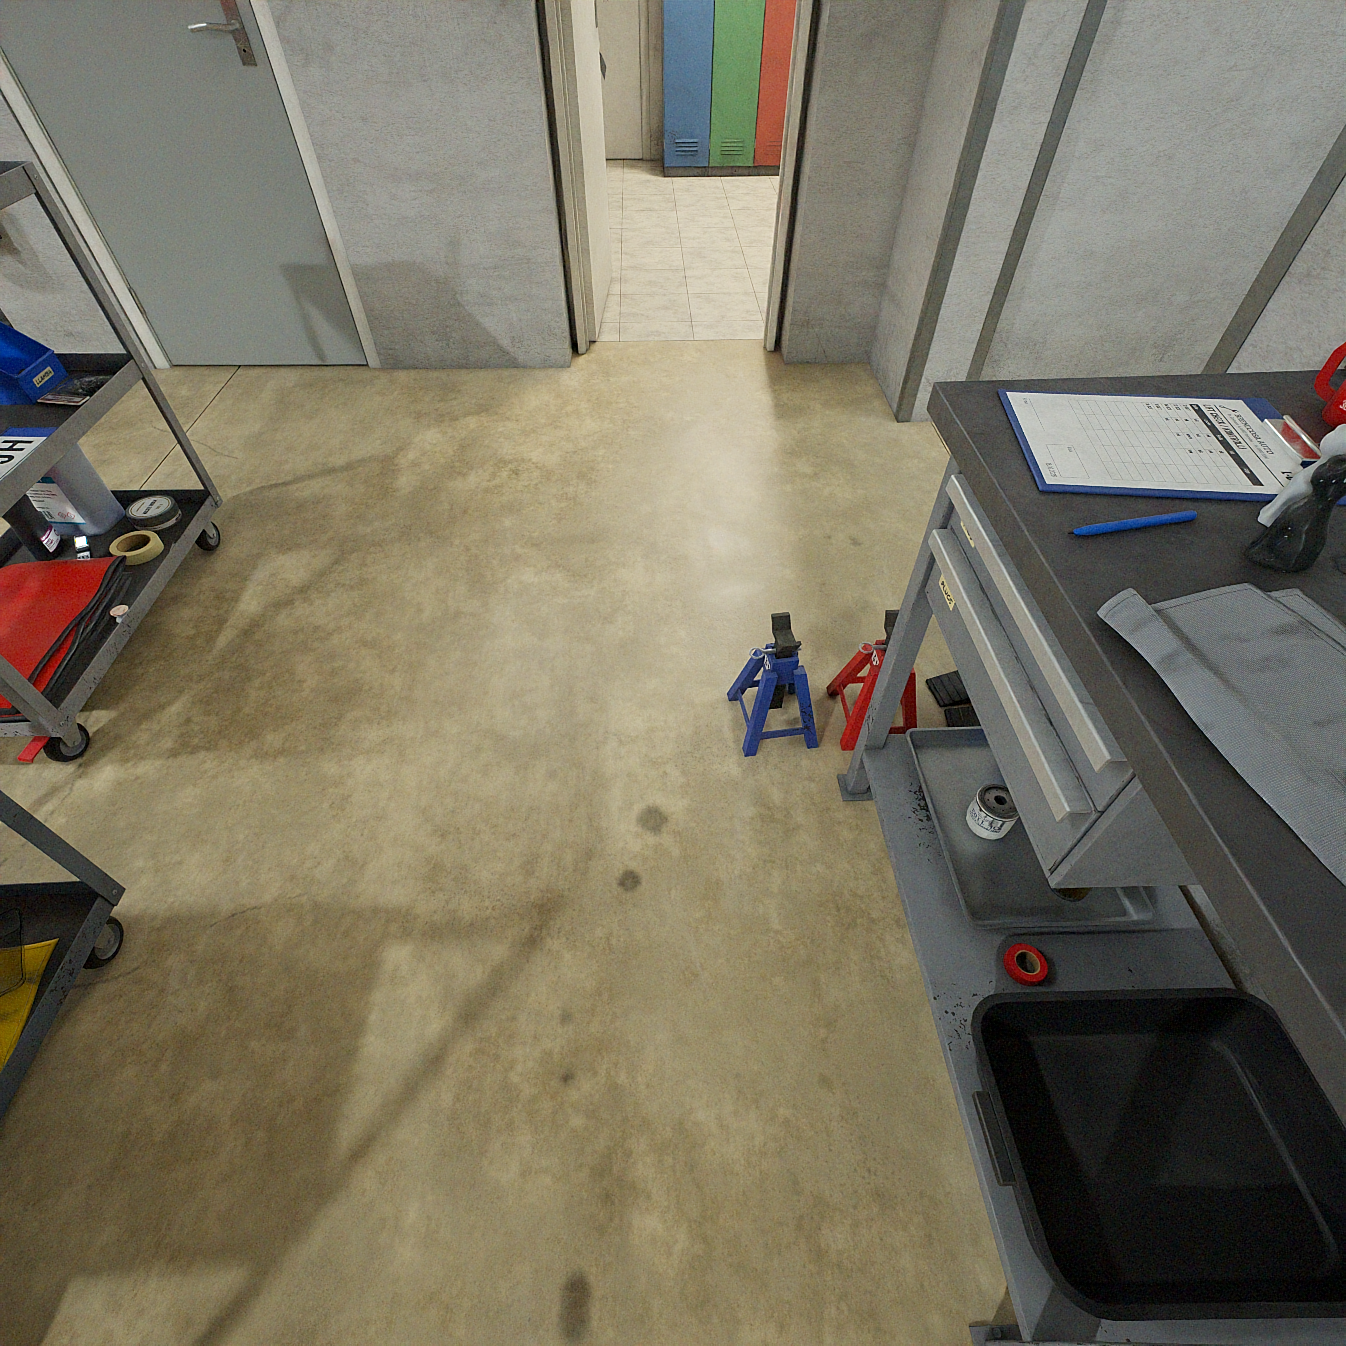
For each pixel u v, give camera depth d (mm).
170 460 2480
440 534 2207
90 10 2191
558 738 1676
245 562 2111
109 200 2534
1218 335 2745
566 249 2869
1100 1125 1008
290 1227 1071
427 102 2339
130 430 2612
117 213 2562
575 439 2591
